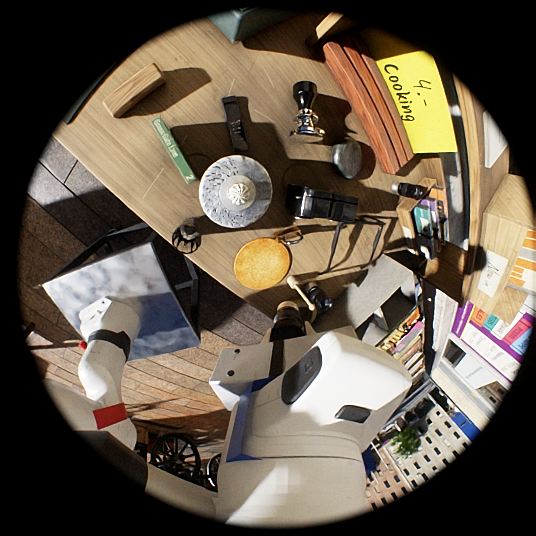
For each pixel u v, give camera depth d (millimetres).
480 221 232
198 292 863
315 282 478
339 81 259
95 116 173
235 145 276
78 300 395
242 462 62
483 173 177
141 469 60
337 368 74
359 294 490
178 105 218
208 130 255
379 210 443
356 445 75
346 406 74
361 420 75
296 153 320
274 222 372
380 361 79
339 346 78
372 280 490
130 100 170
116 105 164
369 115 283
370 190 407
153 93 194
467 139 155
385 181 409
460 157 649
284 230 379
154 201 278
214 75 210
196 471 1824
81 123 168
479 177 177
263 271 410
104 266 394
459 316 1686
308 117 256
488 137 140
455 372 2701
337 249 454
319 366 78
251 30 165
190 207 306
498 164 187
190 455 2005
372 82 248
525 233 161
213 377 148
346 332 167
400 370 81
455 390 3069
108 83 156
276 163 319
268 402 89
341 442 71
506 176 208
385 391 77
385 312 581
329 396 74
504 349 1104
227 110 243
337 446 68
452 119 529
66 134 163
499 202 205
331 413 74
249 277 405
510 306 301
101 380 275
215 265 372
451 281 477
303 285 470
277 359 152
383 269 487
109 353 326
